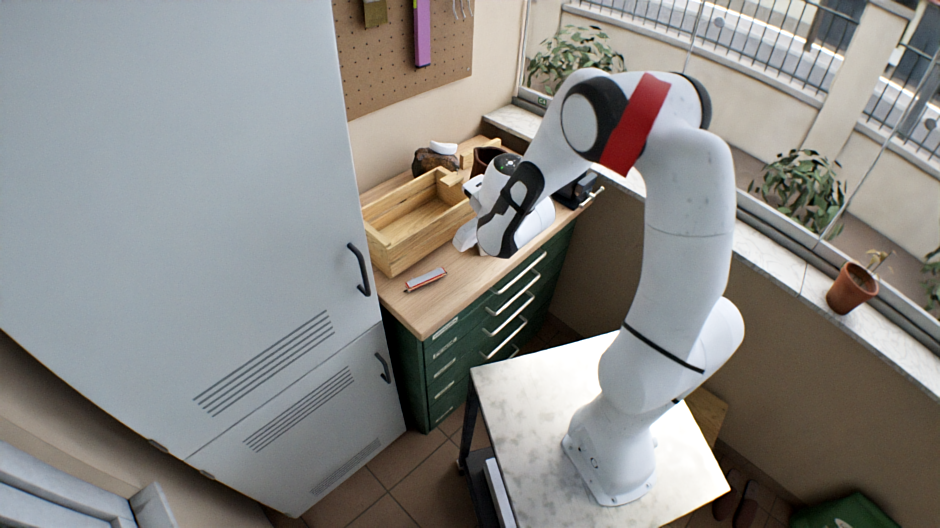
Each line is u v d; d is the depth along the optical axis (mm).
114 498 528
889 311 785
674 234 401
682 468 679
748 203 1045
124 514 524
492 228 754
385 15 895
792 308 978
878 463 867
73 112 301
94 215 370
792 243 972
